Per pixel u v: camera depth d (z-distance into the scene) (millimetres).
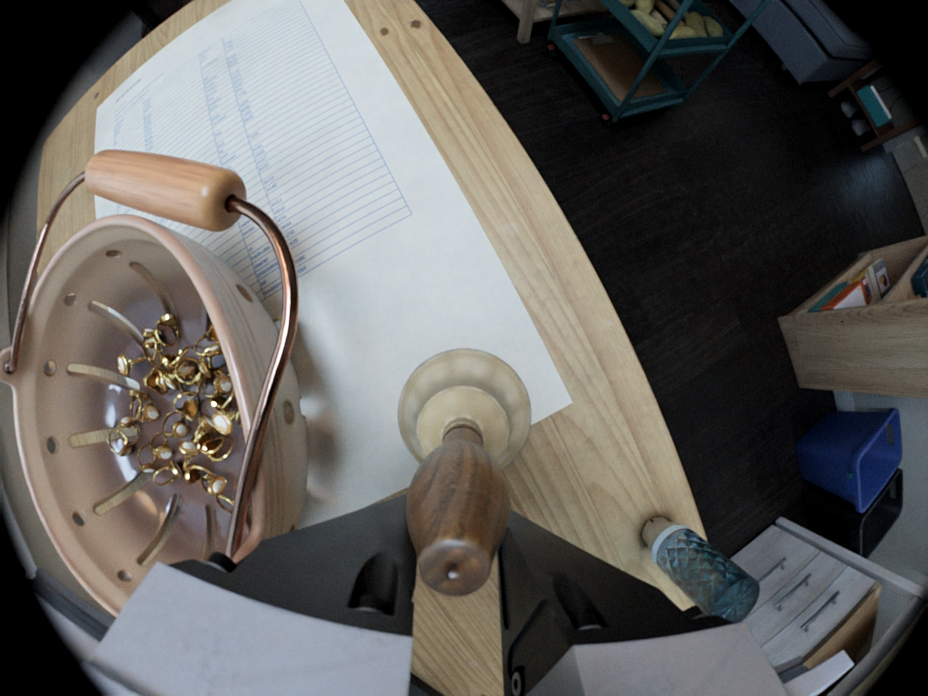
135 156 97
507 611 78
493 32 995
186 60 196
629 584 69
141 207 104
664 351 1035
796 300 1057
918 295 588
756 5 870
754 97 1043
